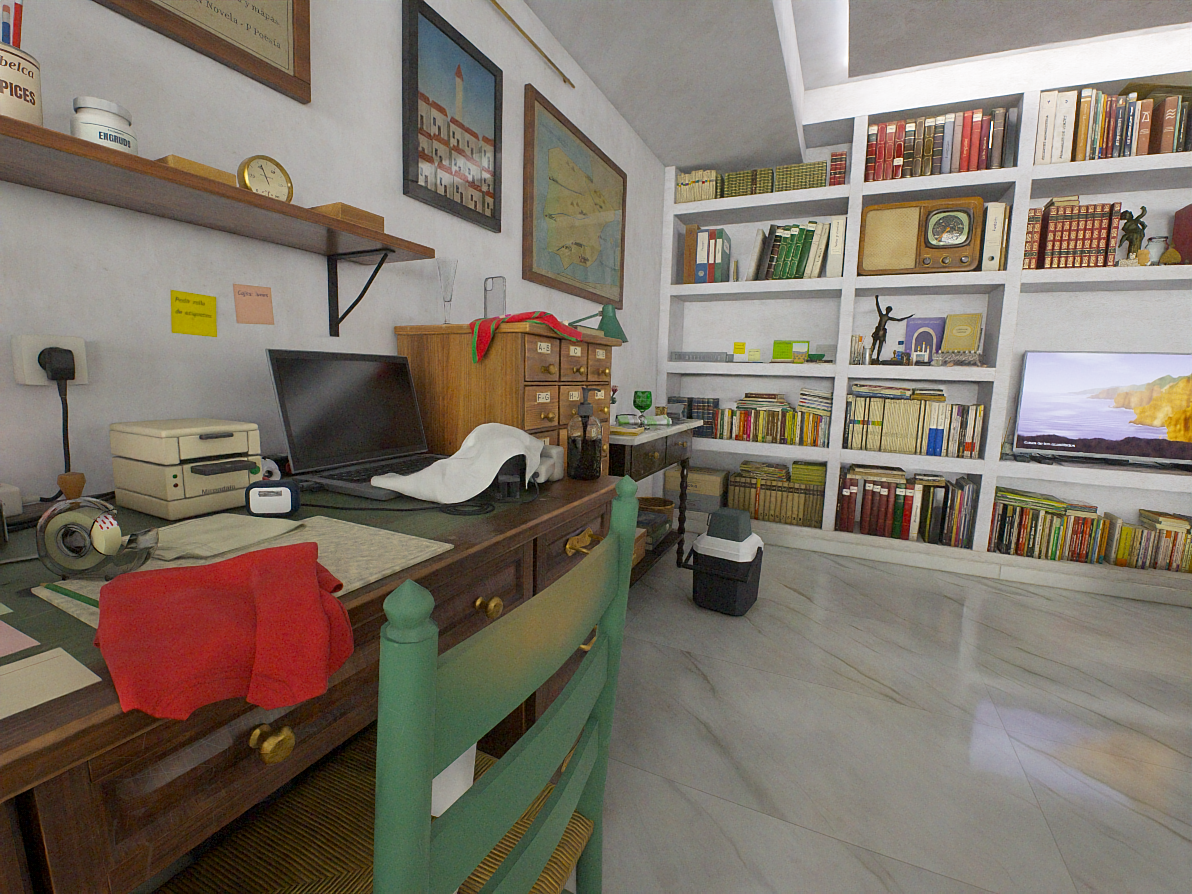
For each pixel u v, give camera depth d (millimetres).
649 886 960
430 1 1340
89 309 781
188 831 368
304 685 388
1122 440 2368
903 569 2667
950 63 2400
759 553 2102
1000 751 1332
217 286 946
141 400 853
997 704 1535
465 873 345
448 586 615
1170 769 1259
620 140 2477
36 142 562
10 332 703
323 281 1141
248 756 415
